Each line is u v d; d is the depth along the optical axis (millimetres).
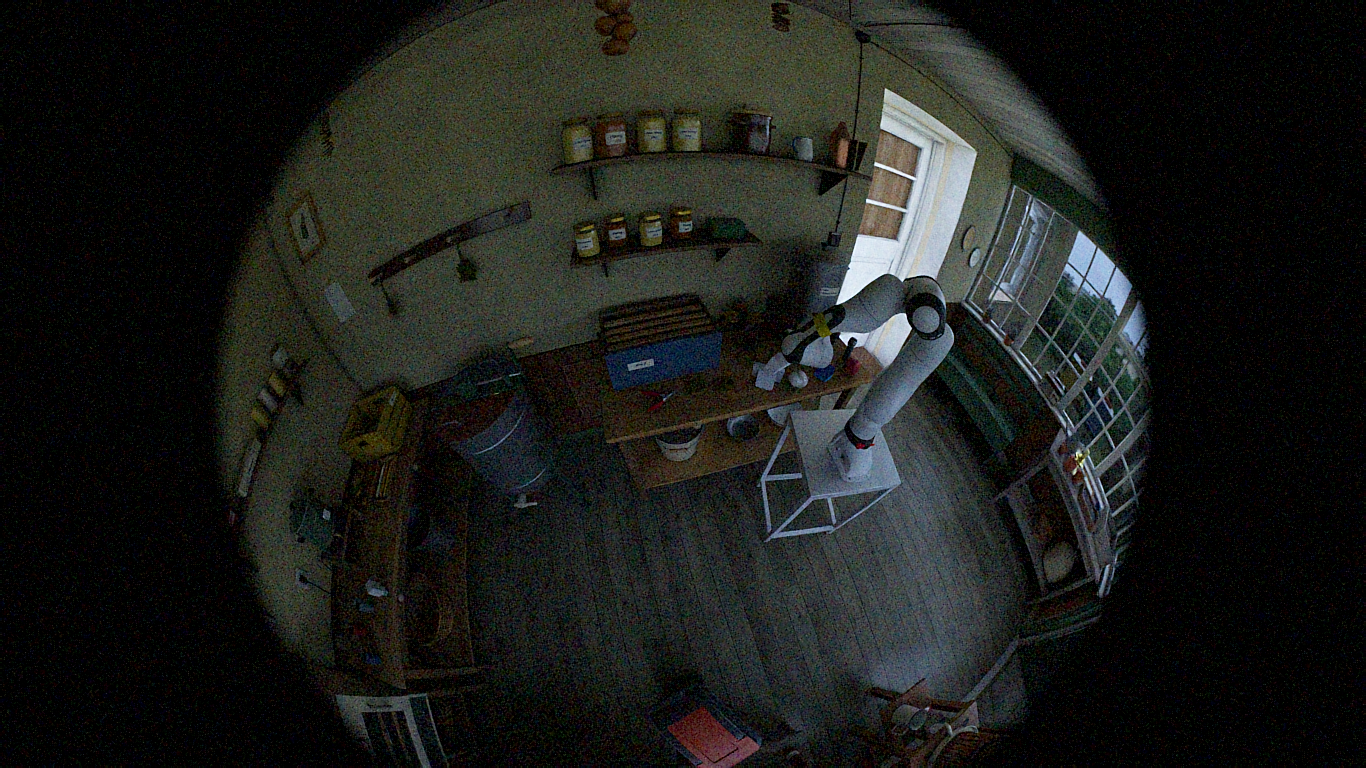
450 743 409
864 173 941
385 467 926
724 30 420
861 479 939
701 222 1065
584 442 1964
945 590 1123
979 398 1576
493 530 1529
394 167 460
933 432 1913
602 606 1294
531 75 443
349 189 390
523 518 1596
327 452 721
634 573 1421
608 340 1088
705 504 1680
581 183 827
